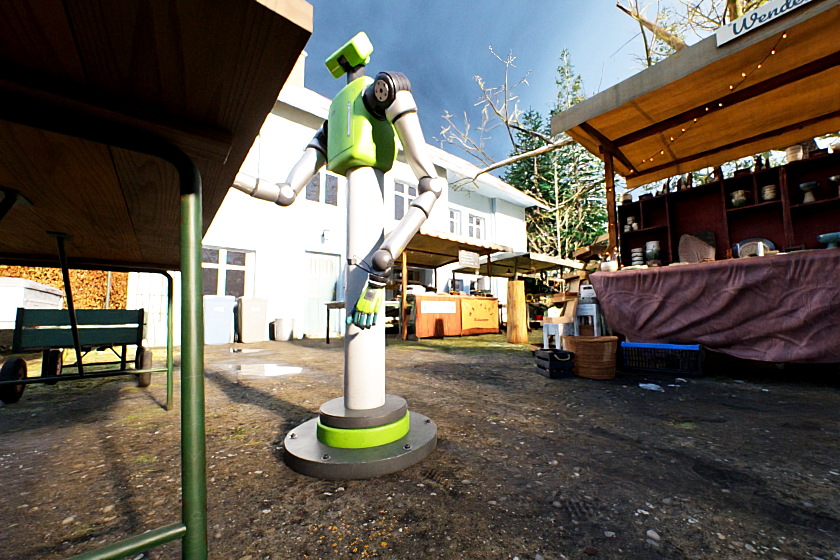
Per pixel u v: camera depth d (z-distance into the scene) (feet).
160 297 17.965
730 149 10.217
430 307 20.357
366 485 2.811
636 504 2.487
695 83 7.515
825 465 3.058
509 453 3.445
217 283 20.362
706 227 9.276
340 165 3.839
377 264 3.257
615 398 5.623
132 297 17.262
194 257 1.361
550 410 4.949
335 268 25.609
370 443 3.300
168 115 1.319
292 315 22.692
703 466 3.084
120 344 6.531
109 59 1.046
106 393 6.482
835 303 5.764
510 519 2.329
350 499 2.613
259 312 19.804
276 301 22.059
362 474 2.940
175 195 2.210
